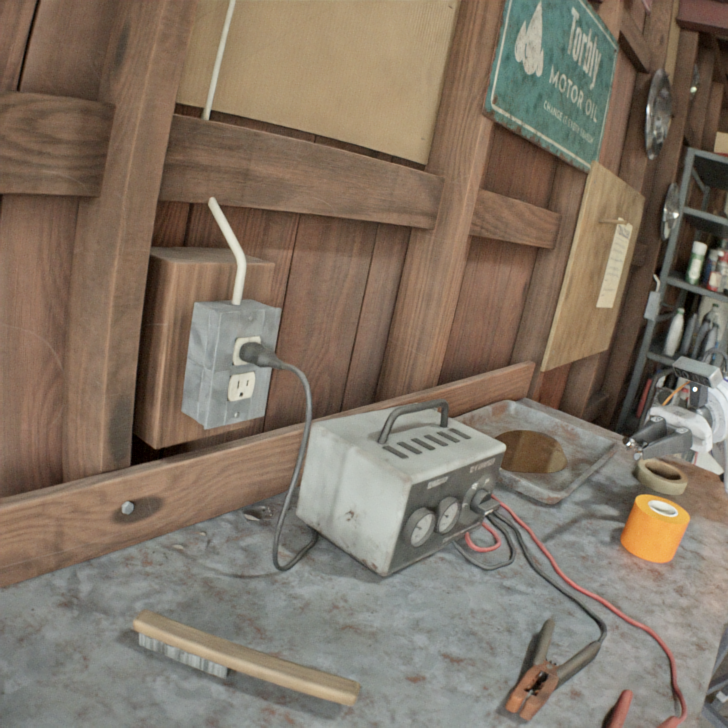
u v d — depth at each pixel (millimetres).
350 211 833
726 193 4457
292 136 761
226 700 449
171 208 659
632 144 1886
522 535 821
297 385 946
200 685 458
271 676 457
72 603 508
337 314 967
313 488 717
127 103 497
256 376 658
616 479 1078
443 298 1026
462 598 658
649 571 770
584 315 1701
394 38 831
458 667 544
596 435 1213
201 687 456
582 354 1815
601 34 1239
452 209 995
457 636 590
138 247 539
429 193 972
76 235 567
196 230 695
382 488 645
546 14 997
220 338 598
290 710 455
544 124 1126
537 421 1286
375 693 493
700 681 545
